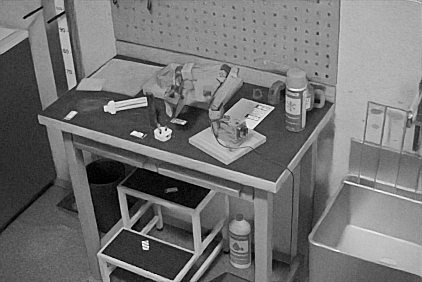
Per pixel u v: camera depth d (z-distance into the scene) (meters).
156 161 2.240
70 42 2.748
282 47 2.288
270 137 2.154
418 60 2.077
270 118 2.244
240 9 2.286
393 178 2.345
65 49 2.816
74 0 2.652
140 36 2.568
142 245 2.701
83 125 2.260
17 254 2.979
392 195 2.297
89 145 2.321
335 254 2.117
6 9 2.877
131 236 2.745
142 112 2.309
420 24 2.007
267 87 2.407
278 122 2.222
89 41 2.735
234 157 2.052
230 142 2.082
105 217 3.008
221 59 2.442
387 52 2.118
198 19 2.394
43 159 3.179
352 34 2.147
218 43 2.410
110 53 2.714
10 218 3.151
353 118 2.320
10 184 3.004
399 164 2.232
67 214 3.198
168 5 2.443
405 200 2.352
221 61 2.456
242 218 2.726
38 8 2.726
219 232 2.976
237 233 2.745
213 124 2.085
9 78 2.828
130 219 2.920
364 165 2.378
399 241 2.439
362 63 2.186
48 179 3.251
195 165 2.087
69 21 2.686
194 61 2.504
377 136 2.310
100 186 2.888
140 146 2.162
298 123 2.155
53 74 2.939
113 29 2.636
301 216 2.582
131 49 2.622
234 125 2.051
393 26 2.058
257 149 2.104
